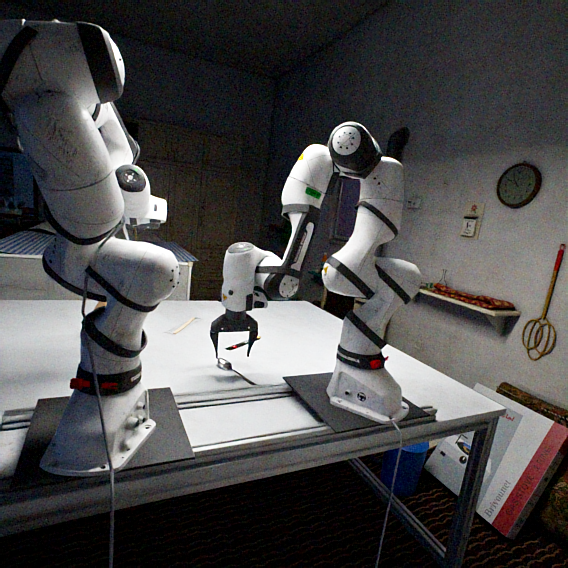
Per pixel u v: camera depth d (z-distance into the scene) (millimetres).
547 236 2066
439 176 2751
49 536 1444
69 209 553
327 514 1714
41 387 955
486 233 2402
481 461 1182
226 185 4939
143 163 4470
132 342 712
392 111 3220
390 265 936
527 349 2143
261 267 1023
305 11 3584
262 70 5224
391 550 1563
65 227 580
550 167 2059
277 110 5445
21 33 483
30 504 612
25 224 4391
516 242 2223
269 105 5539
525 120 2187
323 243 4222
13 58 479
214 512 1649
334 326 1820
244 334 1551
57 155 500
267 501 1749
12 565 1324
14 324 1356
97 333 673
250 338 1140
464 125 2562
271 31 4058
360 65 3645
